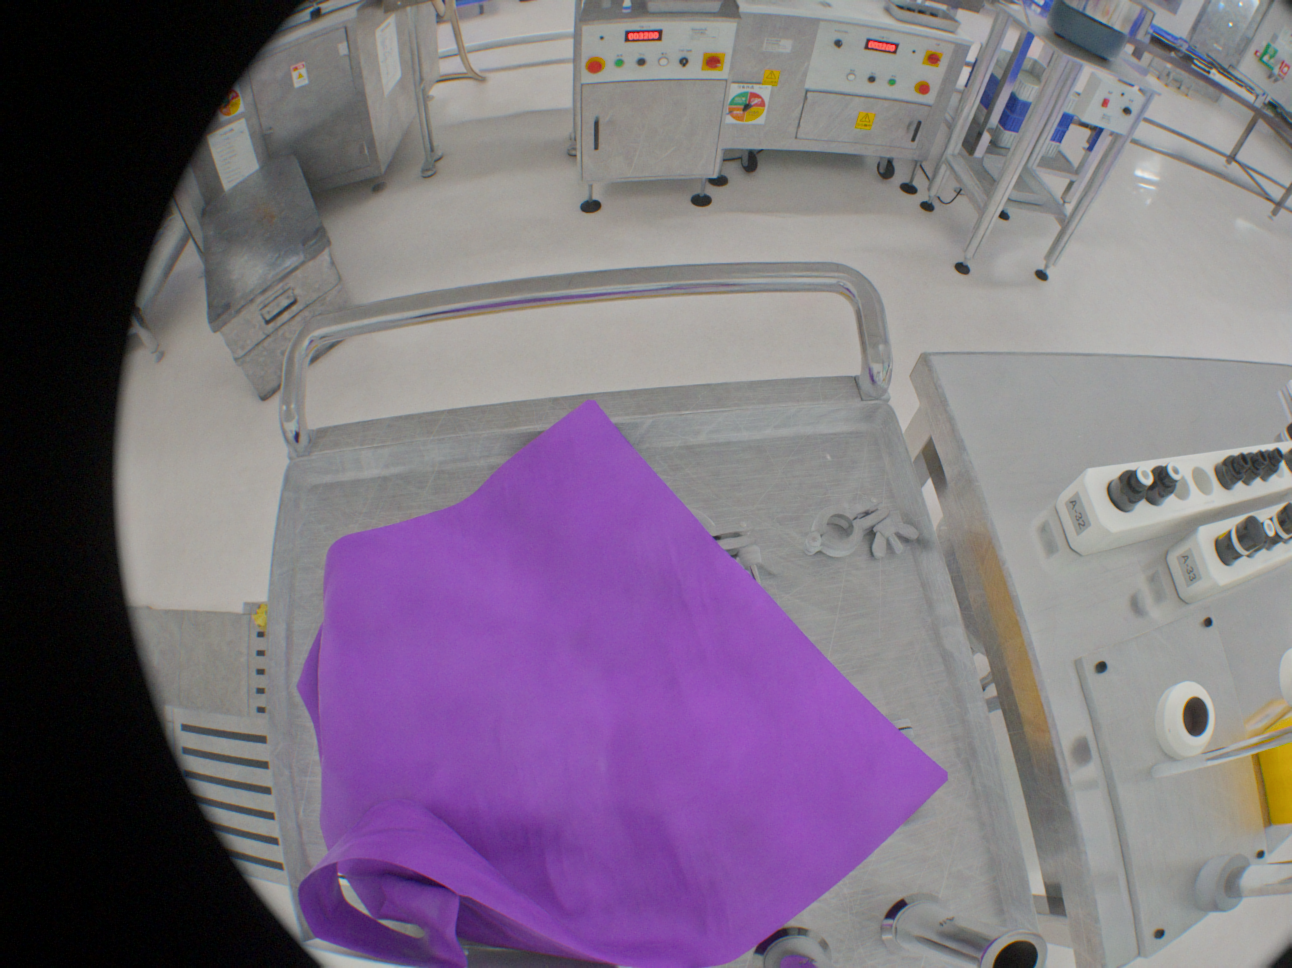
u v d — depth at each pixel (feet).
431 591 1.062
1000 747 3.889
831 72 5.297
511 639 1.125
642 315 5.189
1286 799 1.223
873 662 1.355
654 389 1.489
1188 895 1.112
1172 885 1.129
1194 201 9.601
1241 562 1.547
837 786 1.087
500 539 1.263
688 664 1.220
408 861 0.675
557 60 7.700
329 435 1.244
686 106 4.926
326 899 0.670
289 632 1.067
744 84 5.237
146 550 2.977
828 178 6.776
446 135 6.285
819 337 5.417
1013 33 13.103
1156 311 6.929
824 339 5.416
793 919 1.030
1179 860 1.169
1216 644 1.529
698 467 1.519
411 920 0.769
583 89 4.466
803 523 1.497
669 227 5.837
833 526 1.507
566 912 0.935
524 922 0.714
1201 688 1.382
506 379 4.621
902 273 6.095
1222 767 1.324
